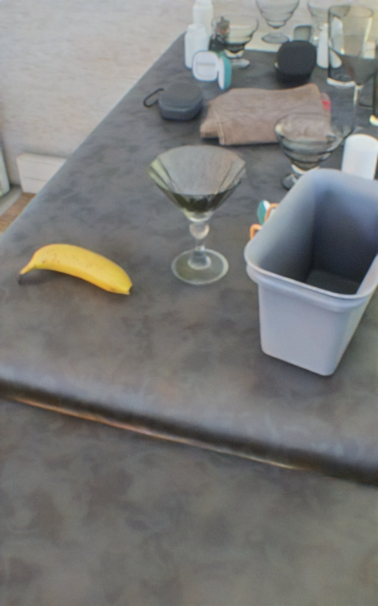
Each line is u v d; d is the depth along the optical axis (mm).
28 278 814
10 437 619
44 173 2228
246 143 1054
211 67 1266
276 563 504
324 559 506
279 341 667
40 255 802
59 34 1897
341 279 783
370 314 741
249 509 550
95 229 891
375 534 527
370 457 619
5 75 2069
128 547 517
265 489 570
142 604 475
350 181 713
